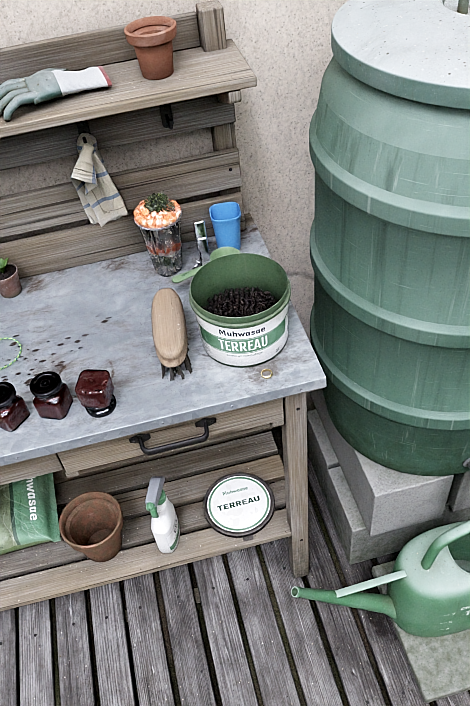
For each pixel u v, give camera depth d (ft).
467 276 3.400
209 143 4.607
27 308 4.474
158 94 3.588
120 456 4.036
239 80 3.629
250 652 5.515
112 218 4.234
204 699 5.255
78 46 3.824
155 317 3.892
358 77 3.143
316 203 4.030
